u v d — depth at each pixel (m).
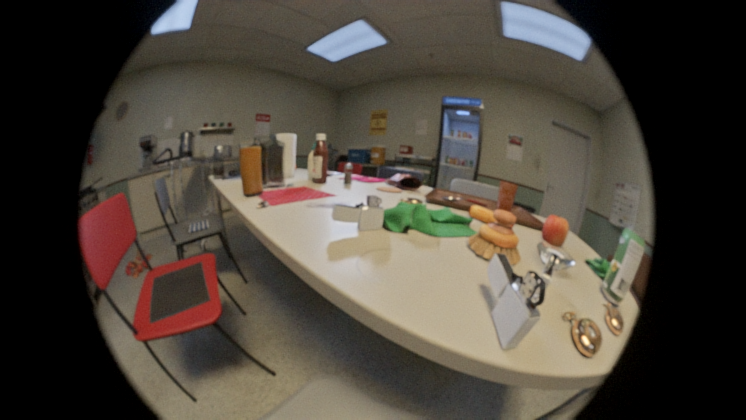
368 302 0.125
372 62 2.201
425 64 2.021
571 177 1.395
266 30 1.042
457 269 0.173
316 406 0.181
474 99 1.635
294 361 0.578
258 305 0.853
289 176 0.807
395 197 0.529
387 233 0.258
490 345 0.078
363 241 0.226
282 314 0.837
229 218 2.086
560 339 0.055
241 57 1.470
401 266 0.177
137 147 0.734
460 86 2.102
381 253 0.200
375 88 3.040
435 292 0.138
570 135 1.207
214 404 0.205
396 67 2.295
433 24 1.021
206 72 1.242
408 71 2.376
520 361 0.057
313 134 3.510
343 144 3.899
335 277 0.151
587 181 1.120
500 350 0.072
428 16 0.901
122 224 0.160
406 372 0.576
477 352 0.076
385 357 0.660
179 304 0.275
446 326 0.101
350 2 0.799
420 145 2.853
